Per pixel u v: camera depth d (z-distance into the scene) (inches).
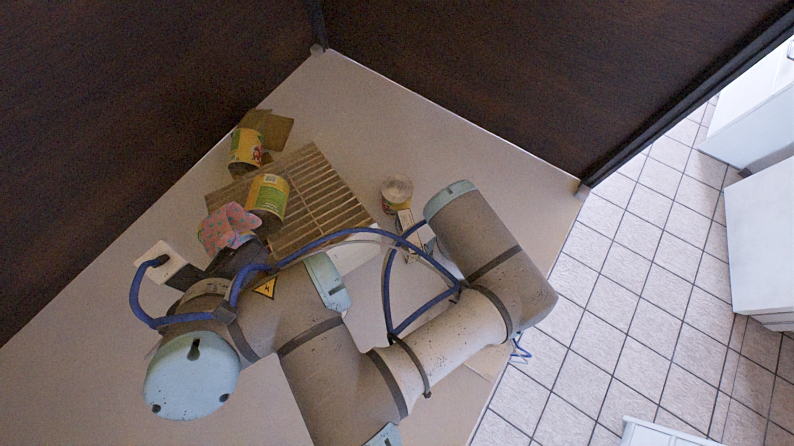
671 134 75.02
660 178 70.41
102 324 28.14
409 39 32.74
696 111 77.79
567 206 33.38
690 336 57.92
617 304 59.85
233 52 31.21
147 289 29.36
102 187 27.39
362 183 33.95
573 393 54.07
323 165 30.75
